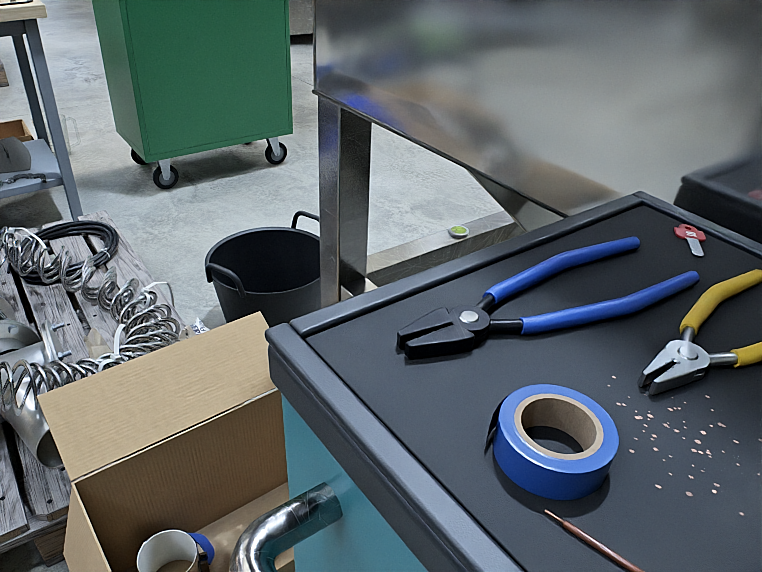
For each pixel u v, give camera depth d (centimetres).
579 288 39.1
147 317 155.9
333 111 97.8
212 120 244.4
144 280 170.2
